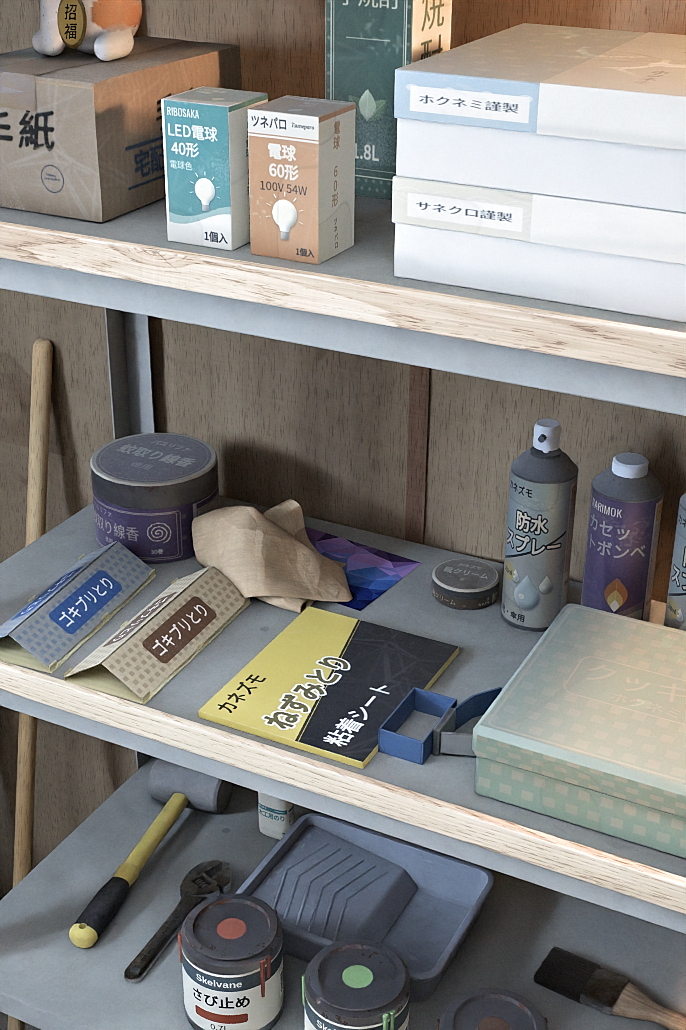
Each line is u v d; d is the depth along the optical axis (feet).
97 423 5.979
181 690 4.516
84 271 3.687
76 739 6.845
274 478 5.669
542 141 3.364
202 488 5.209
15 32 5.383
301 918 5.467
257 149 3.711
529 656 4.277
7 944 5.490
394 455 5.366
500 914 5.654
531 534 4.679
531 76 3.380
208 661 4.666
